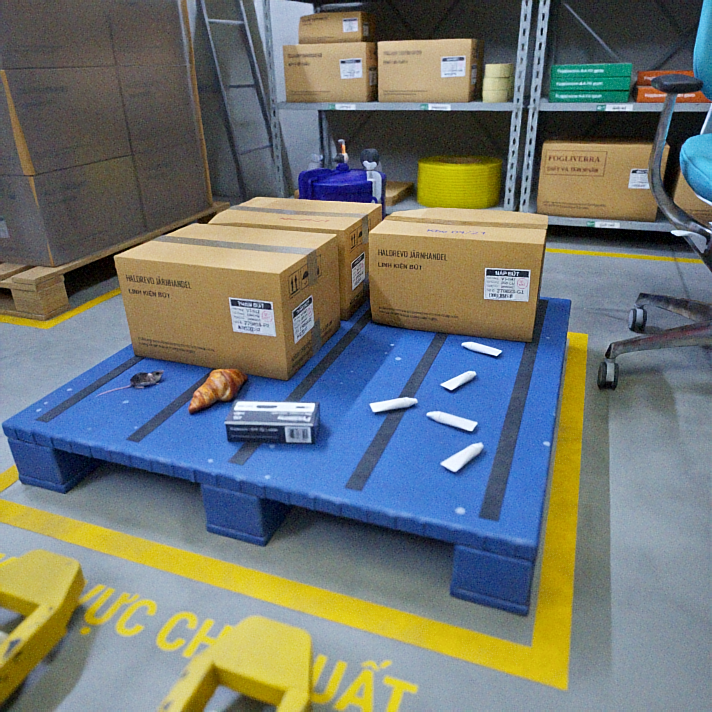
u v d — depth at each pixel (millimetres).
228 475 989
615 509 1103
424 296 1445
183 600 937
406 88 2594
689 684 795
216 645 770
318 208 1672
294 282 1228
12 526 1096
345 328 1513
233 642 774
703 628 871
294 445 1057
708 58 1349
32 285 1924
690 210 2414
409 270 1429
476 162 2897
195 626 892
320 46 2642
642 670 814
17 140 1838
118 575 986
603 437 1310
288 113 3416
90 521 1104
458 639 862
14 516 1119
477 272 1377
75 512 1127
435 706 775
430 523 880
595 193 2511
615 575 963
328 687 801
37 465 1162
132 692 801
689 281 2187
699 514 1086
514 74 2938
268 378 1283
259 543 1032
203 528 1081
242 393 1227
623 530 1054
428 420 1121
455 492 934
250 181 3683
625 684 797
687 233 1358
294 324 1253
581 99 2385
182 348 1332
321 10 3094
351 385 1247
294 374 1297
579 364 1618
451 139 3170
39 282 1935
